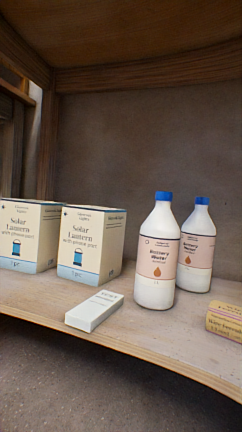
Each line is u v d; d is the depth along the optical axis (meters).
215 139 0.749
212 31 0.645
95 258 0.557
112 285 0.580
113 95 0.865
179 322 0.434
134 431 0.462
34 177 1.003
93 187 0.909
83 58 0.786
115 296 0.474
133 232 0.858
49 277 0.597
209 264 0.584
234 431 0.503
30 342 0.660
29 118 0.999
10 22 0.705
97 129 0.893
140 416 0.485
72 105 0.926
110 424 0.467
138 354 0.354
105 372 0.574
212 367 0.329
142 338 0.373
